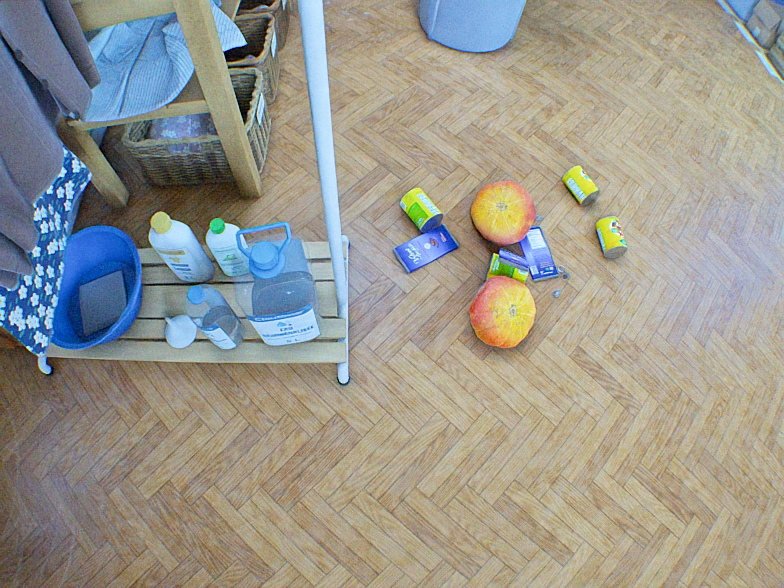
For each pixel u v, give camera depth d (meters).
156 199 1.334
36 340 0.749
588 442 1.104
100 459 1.039
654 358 1.193
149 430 1.078
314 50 0.454
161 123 1.296
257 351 1.093
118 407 1.095
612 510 1.035
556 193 1.385
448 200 1.356
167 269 1.164
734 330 1.233
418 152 1.420
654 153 1.484
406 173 1.387
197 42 0.793
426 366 1.170
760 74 1.817
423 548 1.003
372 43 1.624
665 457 1.086
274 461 1.069
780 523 0.991
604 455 1.091
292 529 1.009
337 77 1.543
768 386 1.163
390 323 1.210
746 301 1.274
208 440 1.079
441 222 1.326
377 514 1.031
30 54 0.480
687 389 1.159
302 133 1.437
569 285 1.267
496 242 1.254
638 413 1.133
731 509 1.020
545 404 1.140
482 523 1.027
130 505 1.001
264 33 1.460
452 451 1.093
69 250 1.073
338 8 1.718
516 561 0.991
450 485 1.062
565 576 0.973
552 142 1.465
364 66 1.569
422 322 1.213
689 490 1.049
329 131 0.588
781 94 1.774
